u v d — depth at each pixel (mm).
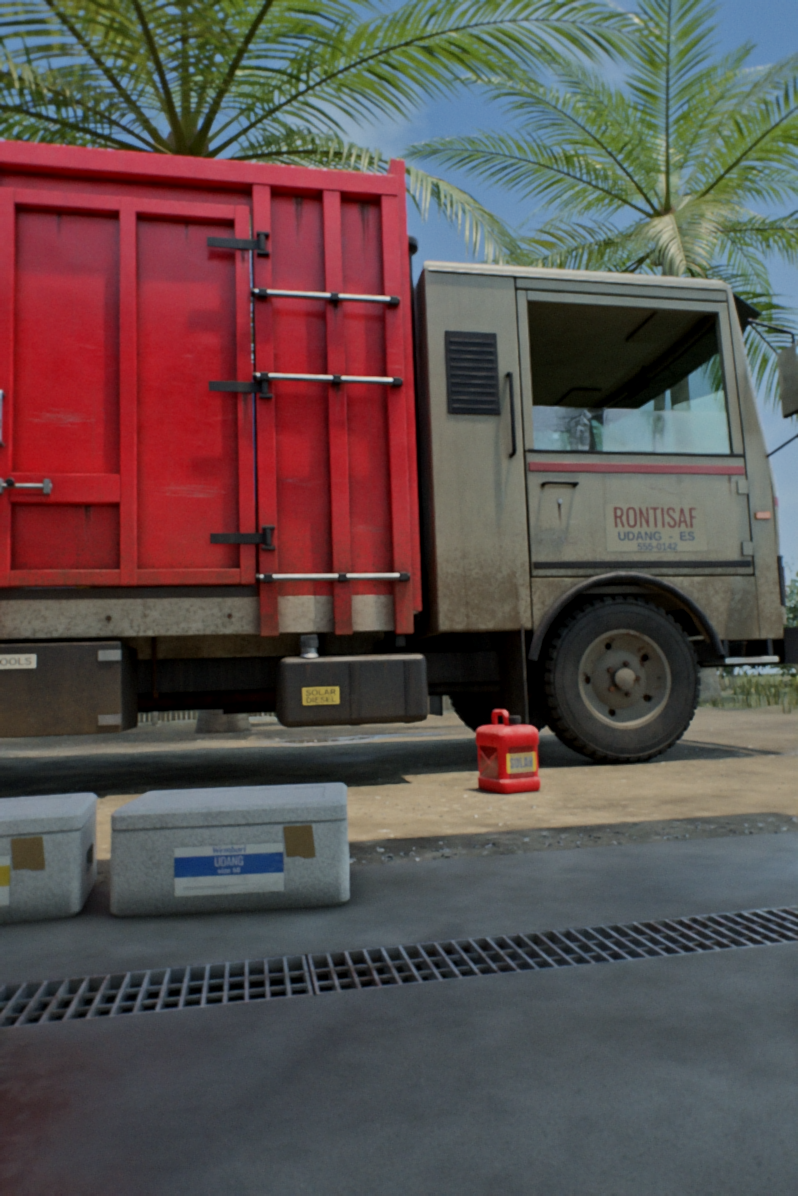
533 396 4796
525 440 3301
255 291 2981
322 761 3881
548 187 12386
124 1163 616
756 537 3455
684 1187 563
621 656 3358
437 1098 696
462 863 1593
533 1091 702
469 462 3241
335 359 3043
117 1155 627
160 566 2886
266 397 2958
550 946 1088
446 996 921
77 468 2866
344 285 3133
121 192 3003
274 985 1073
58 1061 791
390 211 3147
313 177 3097
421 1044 801
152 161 2982
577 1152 609
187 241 3028
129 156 2968
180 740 5960
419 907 1291
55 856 1306
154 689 3326
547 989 931
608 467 3350
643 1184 568
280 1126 660
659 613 3352
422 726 6723
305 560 2992
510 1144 623
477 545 3211
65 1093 727
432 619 3230
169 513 2911
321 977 1086
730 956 1018
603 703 3341
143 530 2888
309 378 2987
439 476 3210
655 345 4117
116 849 1299
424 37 6752
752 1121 643
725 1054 757
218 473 2960
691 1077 716
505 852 1681
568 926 1165
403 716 2878
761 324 3509
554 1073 732
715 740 4296
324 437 3055
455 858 1641
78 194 2930
